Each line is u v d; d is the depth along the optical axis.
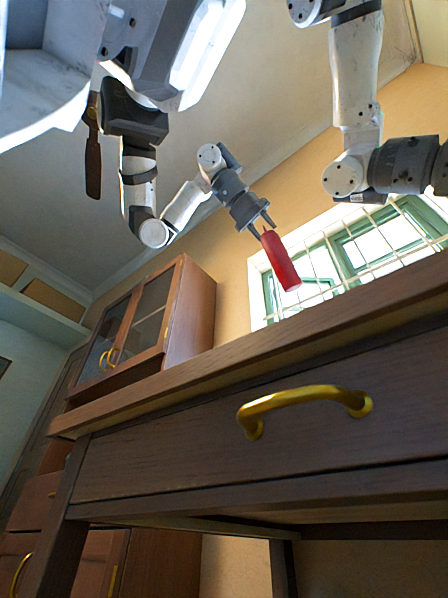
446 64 1.436
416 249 1.065
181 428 0.302
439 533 0.522
